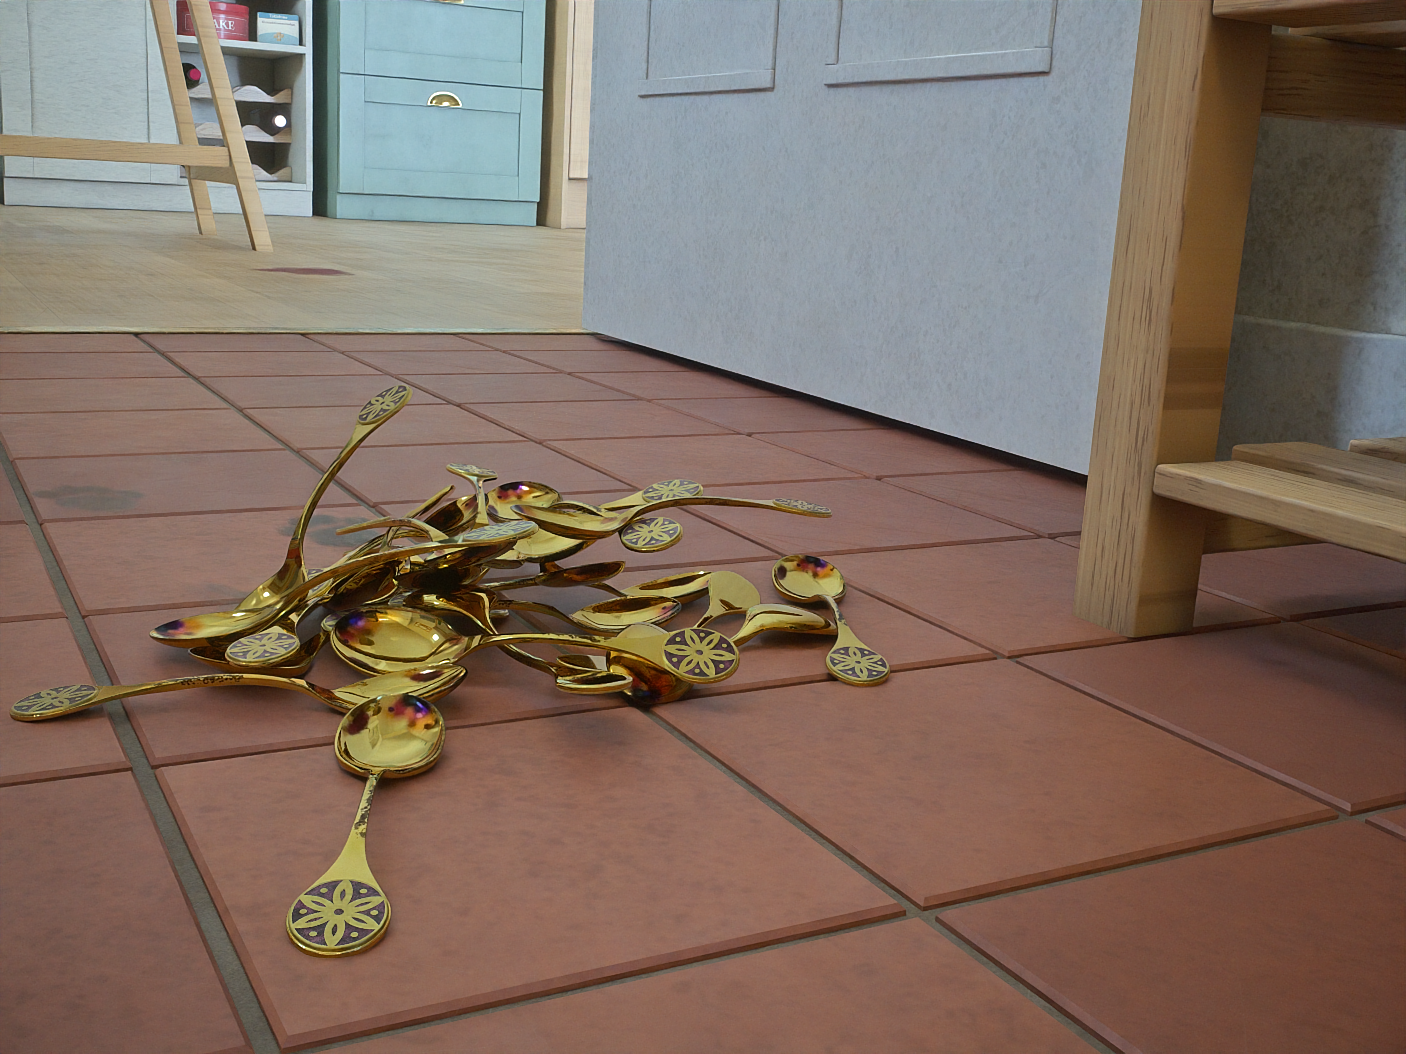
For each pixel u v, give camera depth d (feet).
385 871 1.189
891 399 3.491
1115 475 1.952
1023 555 2.364
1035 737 1.567
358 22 13.905
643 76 4.578
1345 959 1.135
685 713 1.580
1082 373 2.902
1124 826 1.356
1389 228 2.922
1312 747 1.584
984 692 1.700
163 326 4.783
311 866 1.191
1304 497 1.723
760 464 3.005
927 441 3.399
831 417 3.674
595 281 5.025
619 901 1.162
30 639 1.696
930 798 1.394
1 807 1.264
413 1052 0.949
